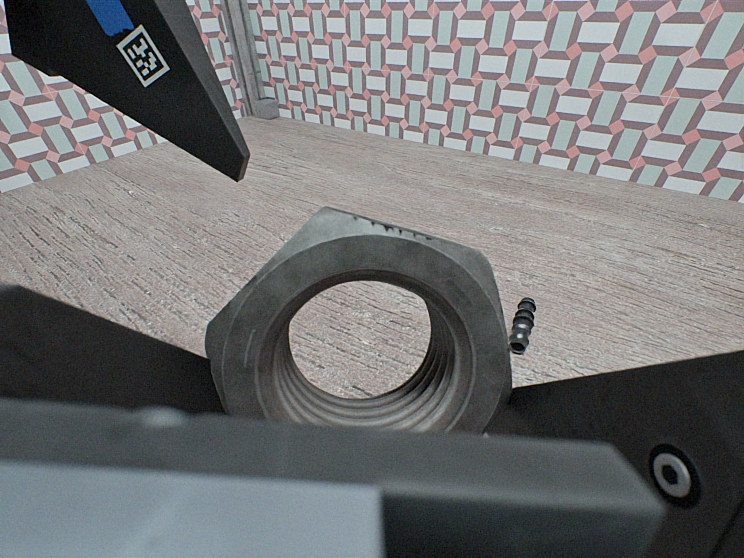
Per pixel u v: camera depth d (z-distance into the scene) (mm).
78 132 589
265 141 699
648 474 54
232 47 753
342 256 84
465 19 526
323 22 651
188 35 113
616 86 474
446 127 633
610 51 458
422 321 312
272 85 801
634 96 469
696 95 437
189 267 381
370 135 716
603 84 480
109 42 112
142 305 335
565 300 330
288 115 825
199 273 372
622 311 317
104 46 113
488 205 476
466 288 89
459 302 90
